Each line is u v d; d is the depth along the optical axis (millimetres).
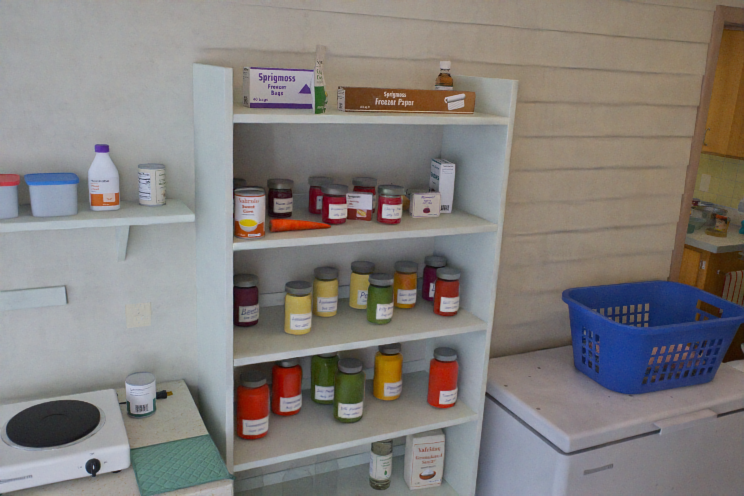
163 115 1802
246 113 1572
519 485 2131
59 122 1699
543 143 2372
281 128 1948
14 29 1605
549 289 2557
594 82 2397
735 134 4042
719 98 4120
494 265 1986
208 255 1789
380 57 2028
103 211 1687
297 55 1918
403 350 2344
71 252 1792
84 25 1667
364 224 1870
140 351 1945
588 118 2427
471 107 1910
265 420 1906
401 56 2049
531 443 2062
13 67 1626
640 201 2650
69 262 1795
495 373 2283
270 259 2044
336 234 1750
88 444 1533
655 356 2139
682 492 2229
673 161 2664
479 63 2180
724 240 4021
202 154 1769
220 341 1733
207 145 1710
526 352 2599
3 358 1785
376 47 2009
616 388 2190
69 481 1523
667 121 2597
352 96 1762
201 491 1515
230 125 1549
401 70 2066
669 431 2050
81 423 1593
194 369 2025
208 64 1707
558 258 2536
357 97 1768
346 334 1895
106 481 1530
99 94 1725
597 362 2230
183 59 1789
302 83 1763
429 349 2357
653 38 2455
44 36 1635
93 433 1572
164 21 1744
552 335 2630
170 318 1956
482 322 2037
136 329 1920
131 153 1793
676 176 2697
